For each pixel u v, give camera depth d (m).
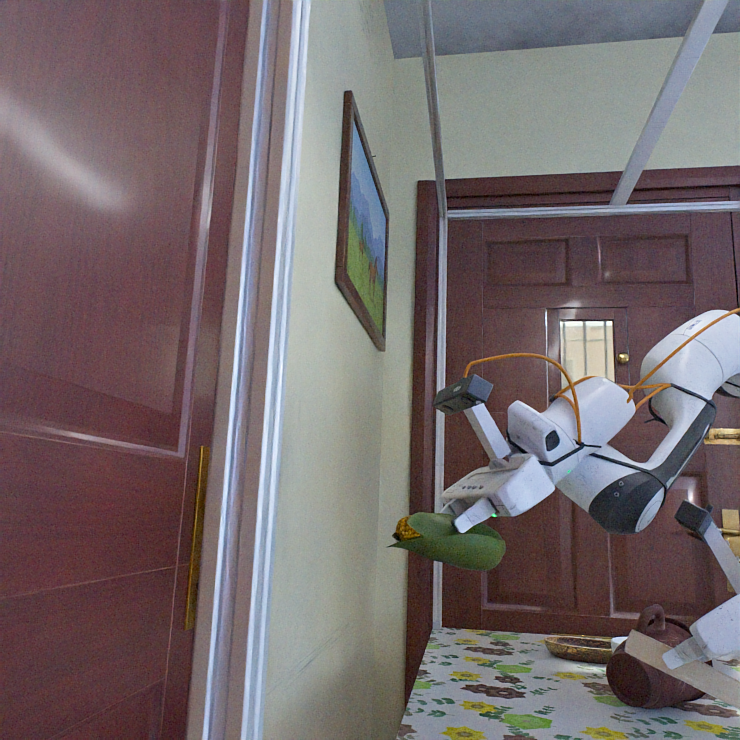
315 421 1.204
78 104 0.529
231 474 0.225
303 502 1.124
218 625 0.214
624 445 1.888
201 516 0.753
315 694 1.212
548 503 1.893
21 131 0.464
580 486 0.915
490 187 2.099
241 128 0.249
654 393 0.953
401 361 2.044
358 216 1.545
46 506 0.490
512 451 0.891
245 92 0.253
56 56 0.502
